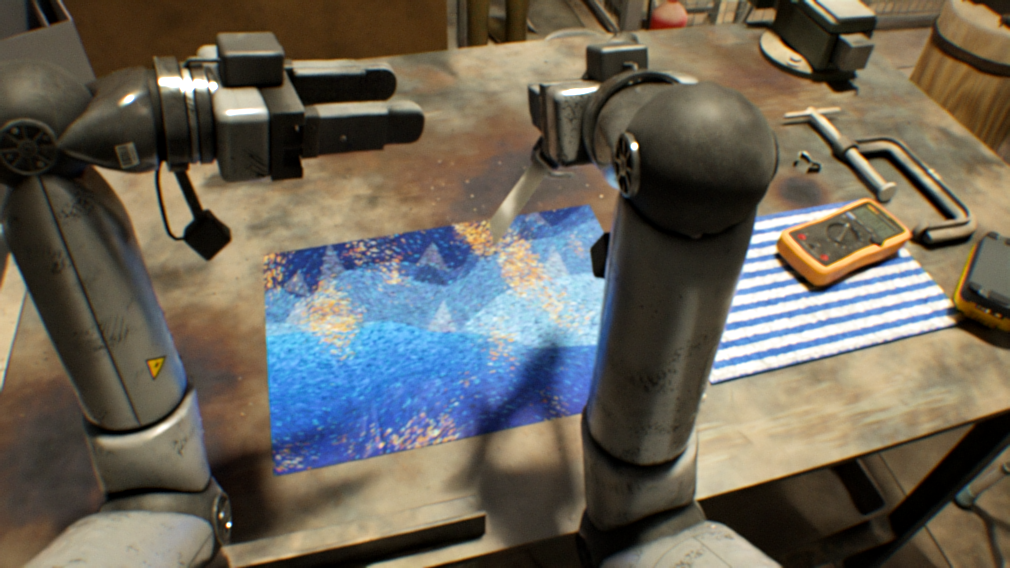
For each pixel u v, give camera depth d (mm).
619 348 401
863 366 782
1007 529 1548
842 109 1157
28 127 354
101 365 443
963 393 757
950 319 829
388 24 2275
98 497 648
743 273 874
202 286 841
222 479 667
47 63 376
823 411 739
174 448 494
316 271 862
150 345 462
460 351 784
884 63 1276
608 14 3095
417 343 790
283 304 824
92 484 657
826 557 1268
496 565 1252
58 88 366
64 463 670
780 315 827
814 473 1388
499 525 645
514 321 816
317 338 790
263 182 980
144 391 469
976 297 792
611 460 469
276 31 2189
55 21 1583
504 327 809
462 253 891
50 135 360
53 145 363
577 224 934
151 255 875
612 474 466
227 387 742
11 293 817
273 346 781
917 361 788
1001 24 2209
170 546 443
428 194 970
